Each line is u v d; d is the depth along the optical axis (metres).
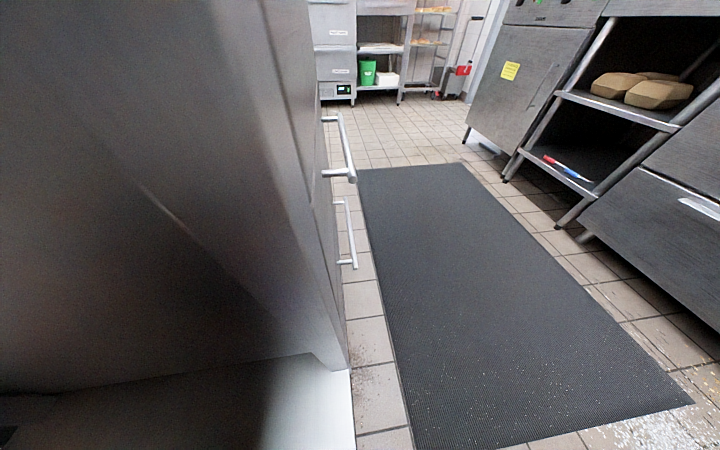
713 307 0.573
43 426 0.372
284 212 0.069
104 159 0.087
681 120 0.605
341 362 0.347
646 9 0.635
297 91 0.113
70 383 0.359
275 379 0.422
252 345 0.340
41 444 0.357
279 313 0.137
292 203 0.071
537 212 1.086
